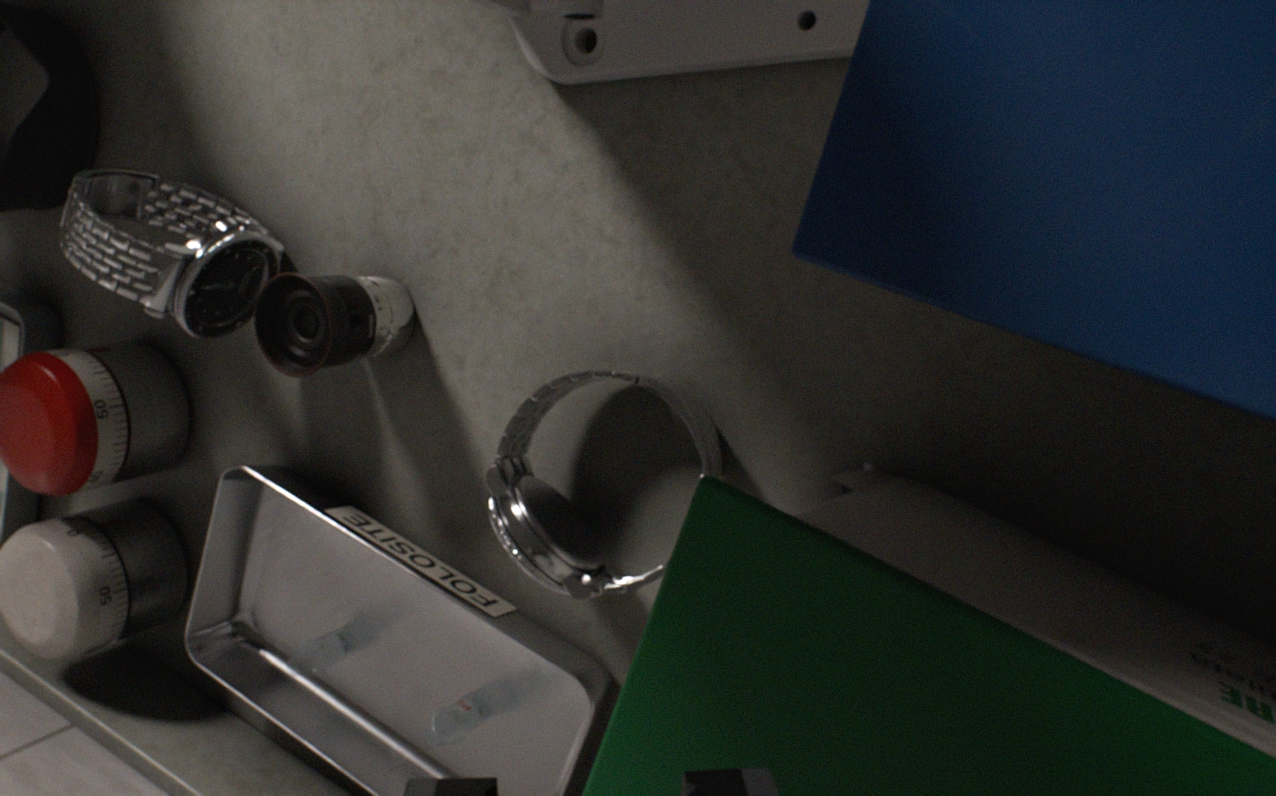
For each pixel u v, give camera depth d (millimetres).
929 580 242
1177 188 202
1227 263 200
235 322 438
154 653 539
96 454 457
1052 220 212
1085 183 208
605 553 411
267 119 453
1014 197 214
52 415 449
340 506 453
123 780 472
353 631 474
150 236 494
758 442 376
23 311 513
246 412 484
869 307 352
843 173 229
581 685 392
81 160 498
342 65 431
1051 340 216
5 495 537
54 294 530
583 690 424
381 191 432
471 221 415
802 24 343
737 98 361
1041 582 290
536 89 394
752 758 260
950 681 236
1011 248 216
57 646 475
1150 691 224
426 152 419
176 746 486
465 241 418
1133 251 206
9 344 544
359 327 404
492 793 178
